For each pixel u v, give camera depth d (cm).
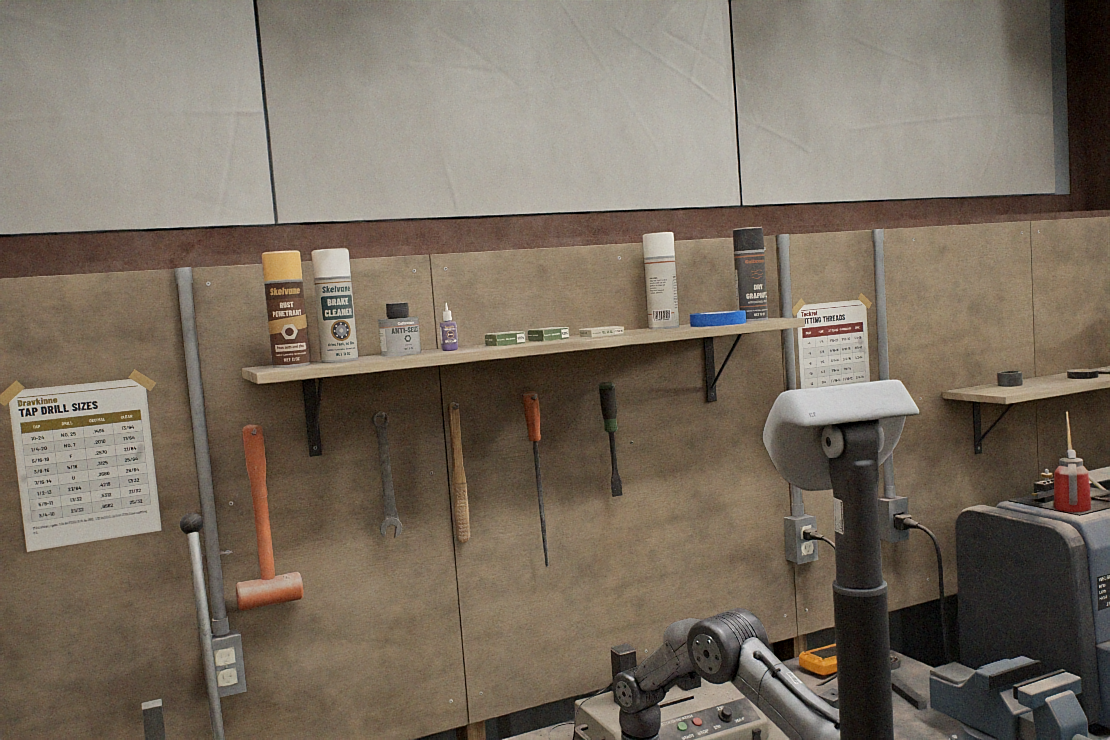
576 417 210.7
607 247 211.9
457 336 198.5
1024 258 265.5
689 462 223.3
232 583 182.2
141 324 173.6
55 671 170.4
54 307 167.7
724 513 228.0
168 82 188.2
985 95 275.8
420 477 196.6
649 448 218.7
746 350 228.5
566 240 208.2
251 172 198.0
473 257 199.2
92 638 172.6
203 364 178.3
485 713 204.9
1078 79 299.3
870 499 94.3
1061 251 271.5
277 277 170.4
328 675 190.6
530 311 205.0
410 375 194.7
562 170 224.9
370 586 193.3
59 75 178.3
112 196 186.6
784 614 236.6
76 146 181.2
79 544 171.0
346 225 208.1
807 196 257.3
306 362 173.7
